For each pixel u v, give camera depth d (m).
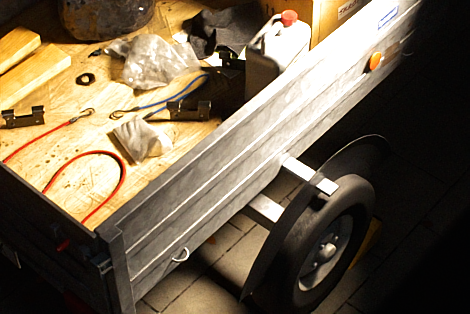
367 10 2.482
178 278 2.911
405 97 3.436
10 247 2.466
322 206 2.496
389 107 3.401
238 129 2.245
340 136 3.307
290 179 3.177
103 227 2.003
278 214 2.737
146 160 2.564
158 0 3.027
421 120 3.357
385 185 3.155
